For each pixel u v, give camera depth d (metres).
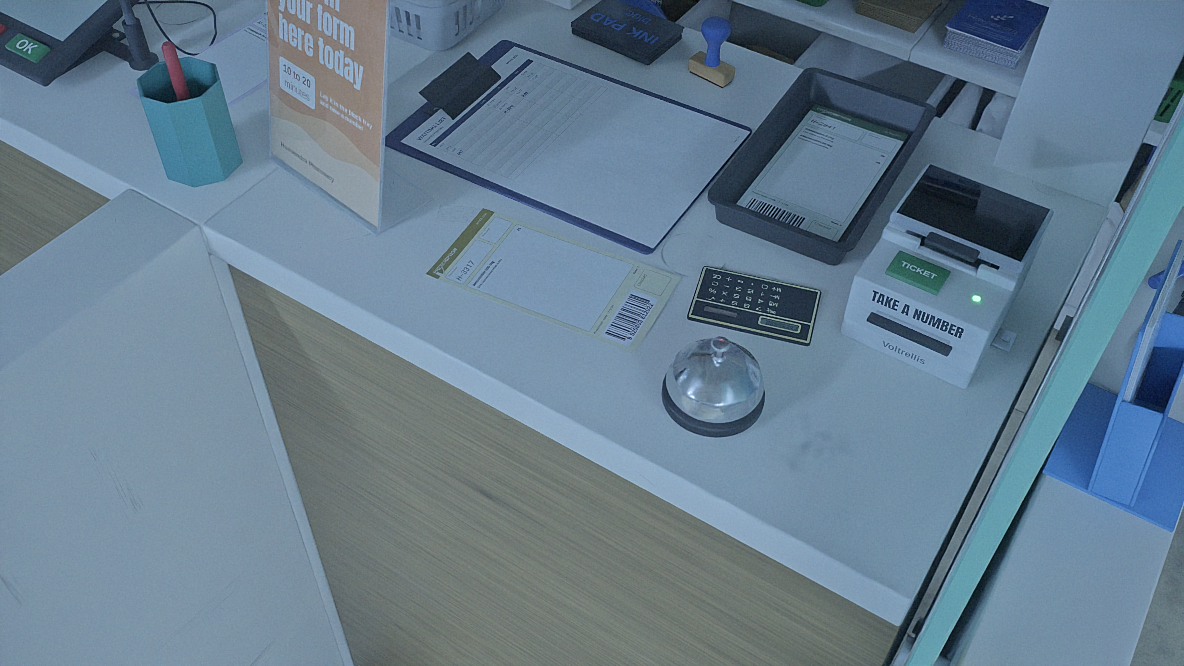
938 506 0.843
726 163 1.119
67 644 1.139
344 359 1.090
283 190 1.083
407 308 0.977
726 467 0.865
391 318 0.968
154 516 1.173
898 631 0.848
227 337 1.152
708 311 0.975
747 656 1.007
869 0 2.273
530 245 1.034
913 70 2.632
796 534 0.824
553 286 0.997
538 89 1.197
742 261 1.024
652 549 0.981
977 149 1.144
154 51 1.243
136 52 1.207
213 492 1.245
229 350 1.163
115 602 1.177
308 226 1.048
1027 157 1.097
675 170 1.106
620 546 1.011
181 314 1.077
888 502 0.845
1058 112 1.049
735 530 0.858
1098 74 1.004
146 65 1.216
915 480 0.859
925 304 0.888
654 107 1.178
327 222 1.052
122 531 1.138
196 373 1.133
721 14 2.752
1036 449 0.443
